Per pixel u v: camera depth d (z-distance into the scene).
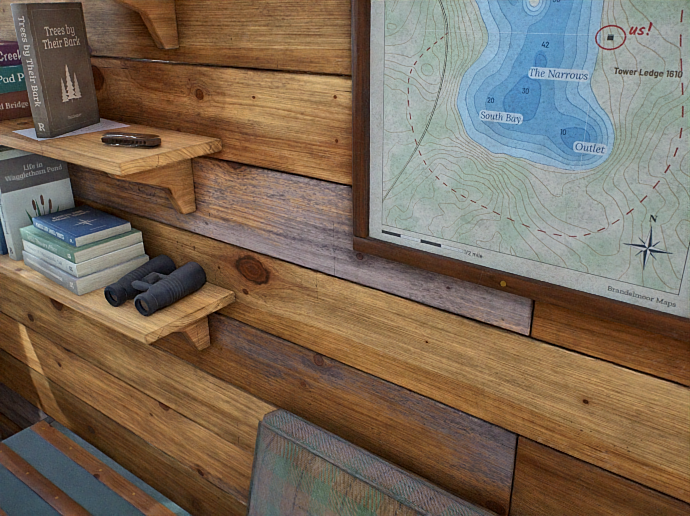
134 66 1.201
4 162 1.312
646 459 0.808
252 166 1.096
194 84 1.113
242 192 1.125
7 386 2.198
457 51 0.783
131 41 1.183
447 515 0.909
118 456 1.804
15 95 1.307
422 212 0.890
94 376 1.737
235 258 1.196
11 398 2.205
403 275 0.959
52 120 1.127
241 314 1.239
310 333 1.131
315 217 1.034
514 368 0.888
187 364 1.418
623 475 0.836
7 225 1.352
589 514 0.887
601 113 0.701
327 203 1.008
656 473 0.806
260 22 0.975
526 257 0.813
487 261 0.850
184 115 1.156
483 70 0.770
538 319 0.841
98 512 1.493
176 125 1.179
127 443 1.740
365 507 0.943
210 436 1.456
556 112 0.732
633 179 0.703
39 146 1.093
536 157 0.763
